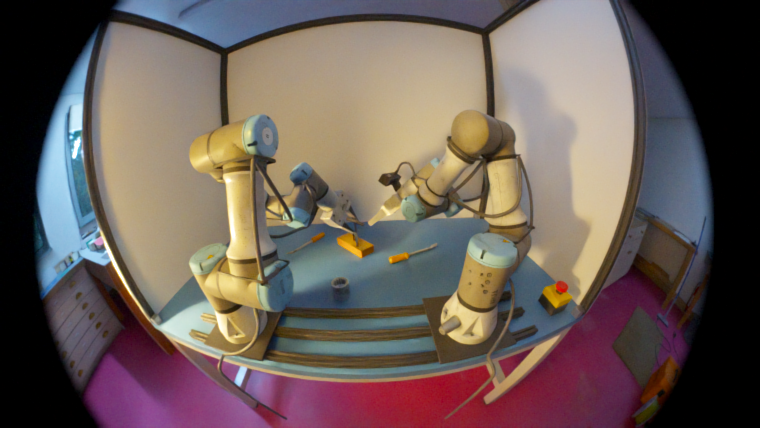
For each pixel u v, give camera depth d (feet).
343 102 2.427
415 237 2.644
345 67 2.195
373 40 2.009
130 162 0.855
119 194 0.766
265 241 0.912
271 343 1.177
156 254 1.271
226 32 2.985
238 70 2.028
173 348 2.586
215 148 0.734
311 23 1.753
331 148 2.712
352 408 2.387
